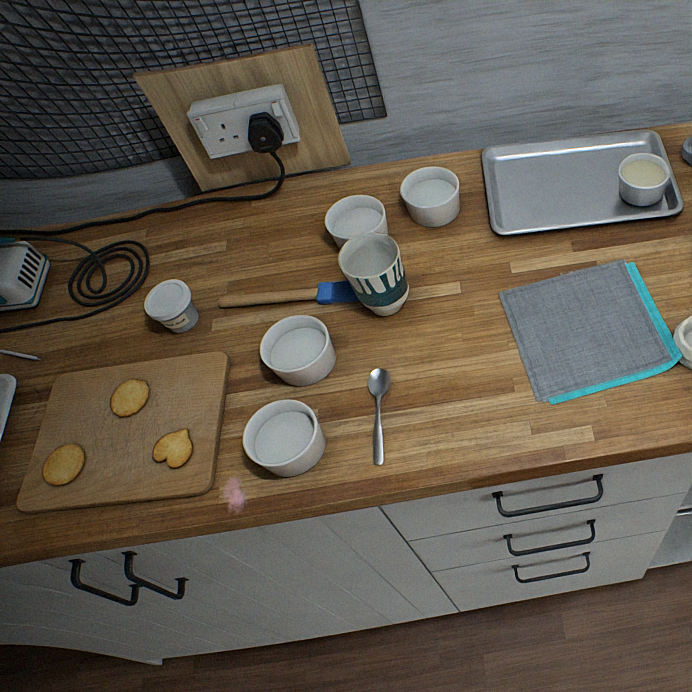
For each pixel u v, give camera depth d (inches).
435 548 40.09
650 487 36.97
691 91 43.14
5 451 30.85
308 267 36.13
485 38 37.35
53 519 28.98
